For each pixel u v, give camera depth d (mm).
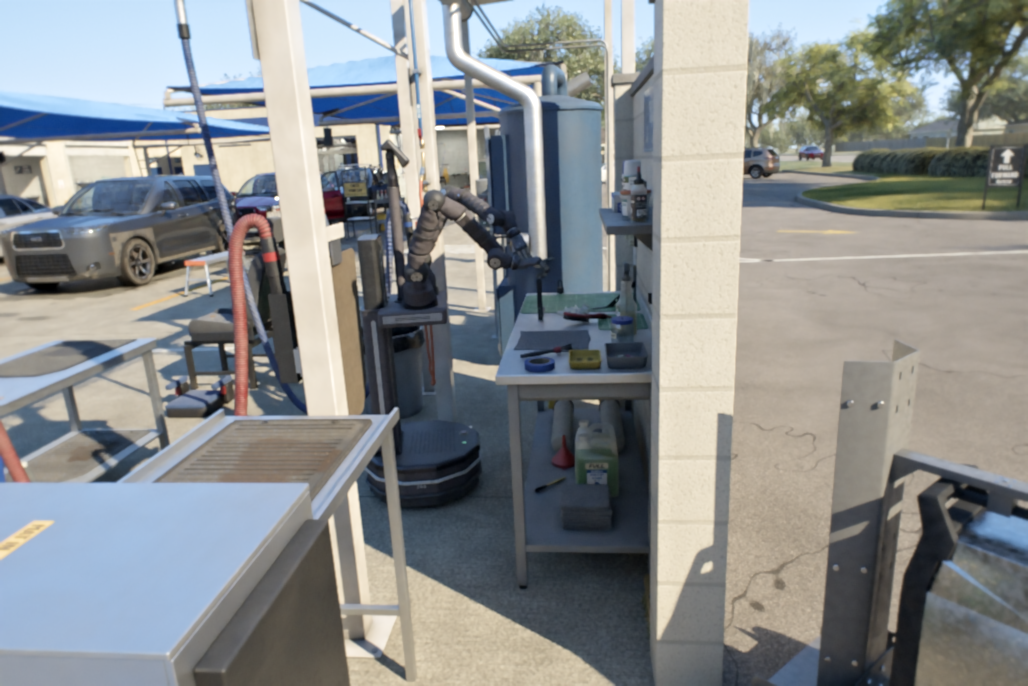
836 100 41898
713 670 2035
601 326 2983
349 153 33806
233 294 2093
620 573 2703
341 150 31695
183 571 988
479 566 2797
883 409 1581
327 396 2139
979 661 1445
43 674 853
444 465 3203
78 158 31764
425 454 3296
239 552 1031
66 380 3136
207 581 961
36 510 1195
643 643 2309
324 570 1197
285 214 1995
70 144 24989
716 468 1861
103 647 836
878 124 41289
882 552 1703
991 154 13661
